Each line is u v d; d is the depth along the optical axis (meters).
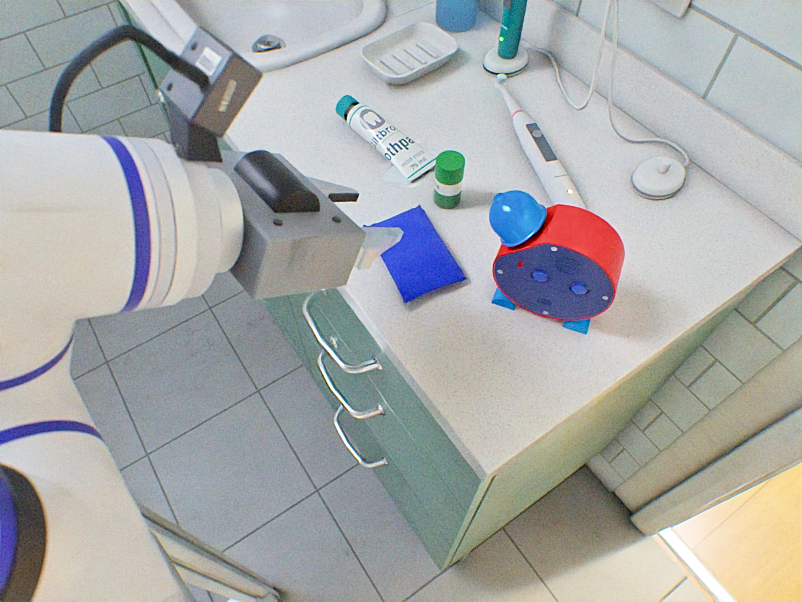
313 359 1.161
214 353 1.500
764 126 0.583
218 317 1.561
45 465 0.275
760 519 1.244
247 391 1.439
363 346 0.698
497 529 1.136
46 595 0.229
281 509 1.278
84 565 0.248
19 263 0.250
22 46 1.312
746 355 0.752
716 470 0.912
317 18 1.027
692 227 0.616
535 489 0.961
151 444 1.366
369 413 0.785
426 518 0.932
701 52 0.602
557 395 0.512
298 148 0.695
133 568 0.261
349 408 0.790
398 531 1.248
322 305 0.795
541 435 0.492
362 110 0.682
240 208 0.342
